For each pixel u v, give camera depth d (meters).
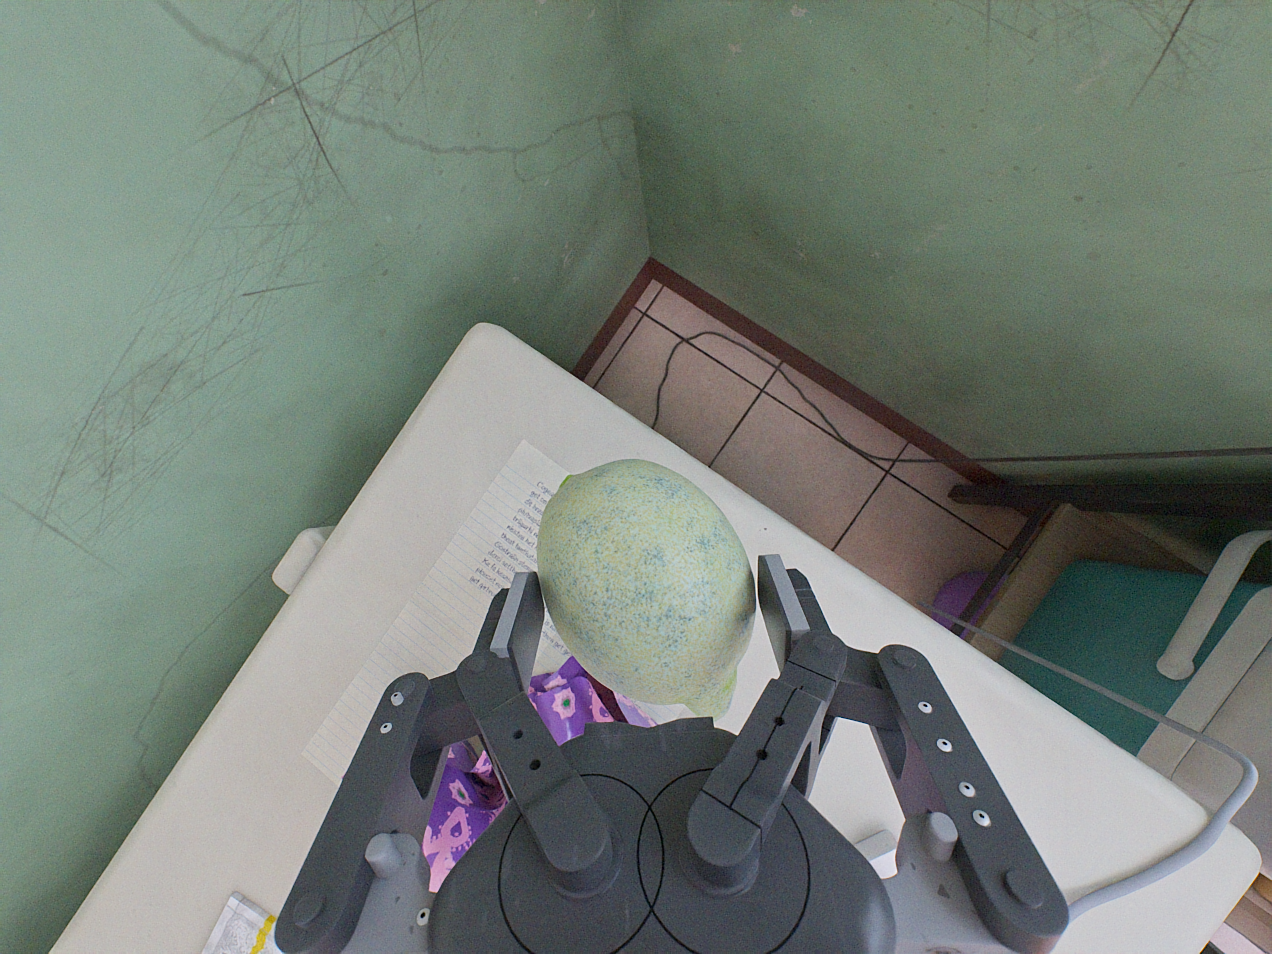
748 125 0.554
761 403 1.154
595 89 0.568
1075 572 0.736
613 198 0.767
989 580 0.803
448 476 0.326
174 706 0.579
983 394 0.750
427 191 0.447
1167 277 0.415
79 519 0.354
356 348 0.488
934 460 0.800
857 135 0.478
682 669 0.157
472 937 0.087
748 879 0.089
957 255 0.536
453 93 0.410
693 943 0.083
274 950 0.321
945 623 1.026
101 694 0.471
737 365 1.163
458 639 0.321
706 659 0.158
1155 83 0.310
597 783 0.108
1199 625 0.526
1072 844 0.280
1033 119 0.371
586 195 0.692
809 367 1.082
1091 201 0.398
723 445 1.159
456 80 0.405
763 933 0.083
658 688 0.161
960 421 0.874
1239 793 0.276
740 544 0.177
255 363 0.401
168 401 0.359
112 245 0.279
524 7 0.419
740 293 0.961
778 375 1.152
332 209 0.379
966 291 0.576
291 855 0.327
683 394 1.173
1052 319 0.534
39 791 0.476
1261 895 0.699
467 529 0.323
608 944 0.084
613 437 0.316
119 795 0.590
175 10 0.245
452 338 0.619
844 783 0.294
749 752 0.105
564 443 0.319
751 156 0.596
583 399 0.321
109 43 0.233
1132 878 0.273
